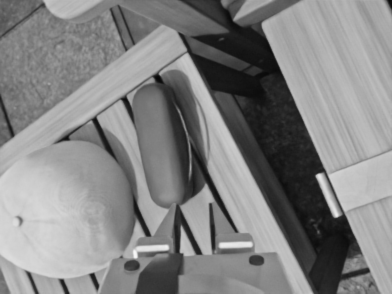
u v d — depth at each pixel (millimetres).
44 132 633
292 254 486
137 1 401
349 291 882
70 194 519
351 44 356
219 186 520
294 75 377
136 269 160
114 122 580
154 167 512
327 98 366
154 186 516
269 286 146
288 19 377
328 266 664
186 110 534
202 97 524
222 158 516
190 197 519
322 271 646
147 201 564
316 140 372
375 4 347
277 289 144
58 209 515
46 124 630
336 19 360
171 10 445
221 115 517
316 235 905
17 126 1253
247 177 504
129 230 569
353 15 355
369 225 357
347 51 358
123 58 569
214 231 218
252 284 147
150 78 555
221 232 199
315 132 372
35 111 1221
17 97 1248
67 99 612
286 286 145
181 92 536
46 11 1188
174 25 487
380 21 346
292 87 378
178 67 536
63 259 526
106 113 585
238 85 784
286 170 926
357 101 356
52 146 569
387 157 347
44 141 633
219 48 629
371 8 349
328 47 364
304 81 374
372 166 352
